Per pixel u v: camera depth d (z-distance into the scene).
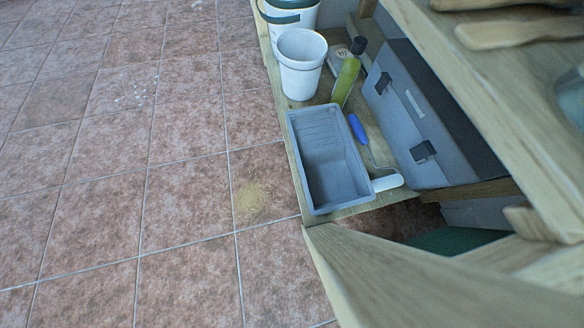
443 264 0.077
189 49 0.804
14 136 0.589
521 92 0.088
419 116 0.341
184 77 0.732
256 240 0.495
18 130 0.599
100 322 0.404
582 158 0.074
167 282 0.445
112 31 0.841
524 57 0.101
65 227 0.482
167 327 0.408
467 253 0.098
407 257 0.095
